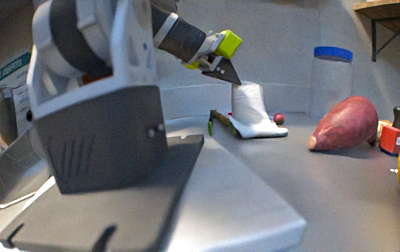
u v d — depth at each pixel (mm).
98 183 112
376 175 172
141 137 110
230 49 179
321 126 213
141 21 83
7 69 274
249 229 90
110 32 72
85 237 78
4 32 189
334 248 98
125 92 87
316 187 153
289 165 192
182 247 84
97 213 94
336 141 205
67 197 113
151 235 77
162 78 457
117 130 93
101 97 80
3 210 171
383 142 234
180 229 93
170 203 97
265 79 503
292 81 514
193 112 515
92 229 83
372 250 93
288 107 547
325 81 520
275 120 357
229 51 181
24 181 235
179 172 126
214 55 214
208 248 83
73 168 105
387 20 297
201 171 147
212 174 141
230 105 521
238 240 86
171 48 204
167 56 421
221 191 120
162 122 144
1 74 273
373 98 566
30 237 80
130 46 84
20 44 248
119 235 78
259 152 226
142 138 112
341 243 100
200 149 186
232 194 116
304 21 387
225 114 518
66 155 100
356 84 529
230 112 534
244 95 294
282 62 474
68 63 83
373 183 157
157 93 128
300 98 532
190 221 98
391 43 406
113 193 110
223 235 88
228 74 251
